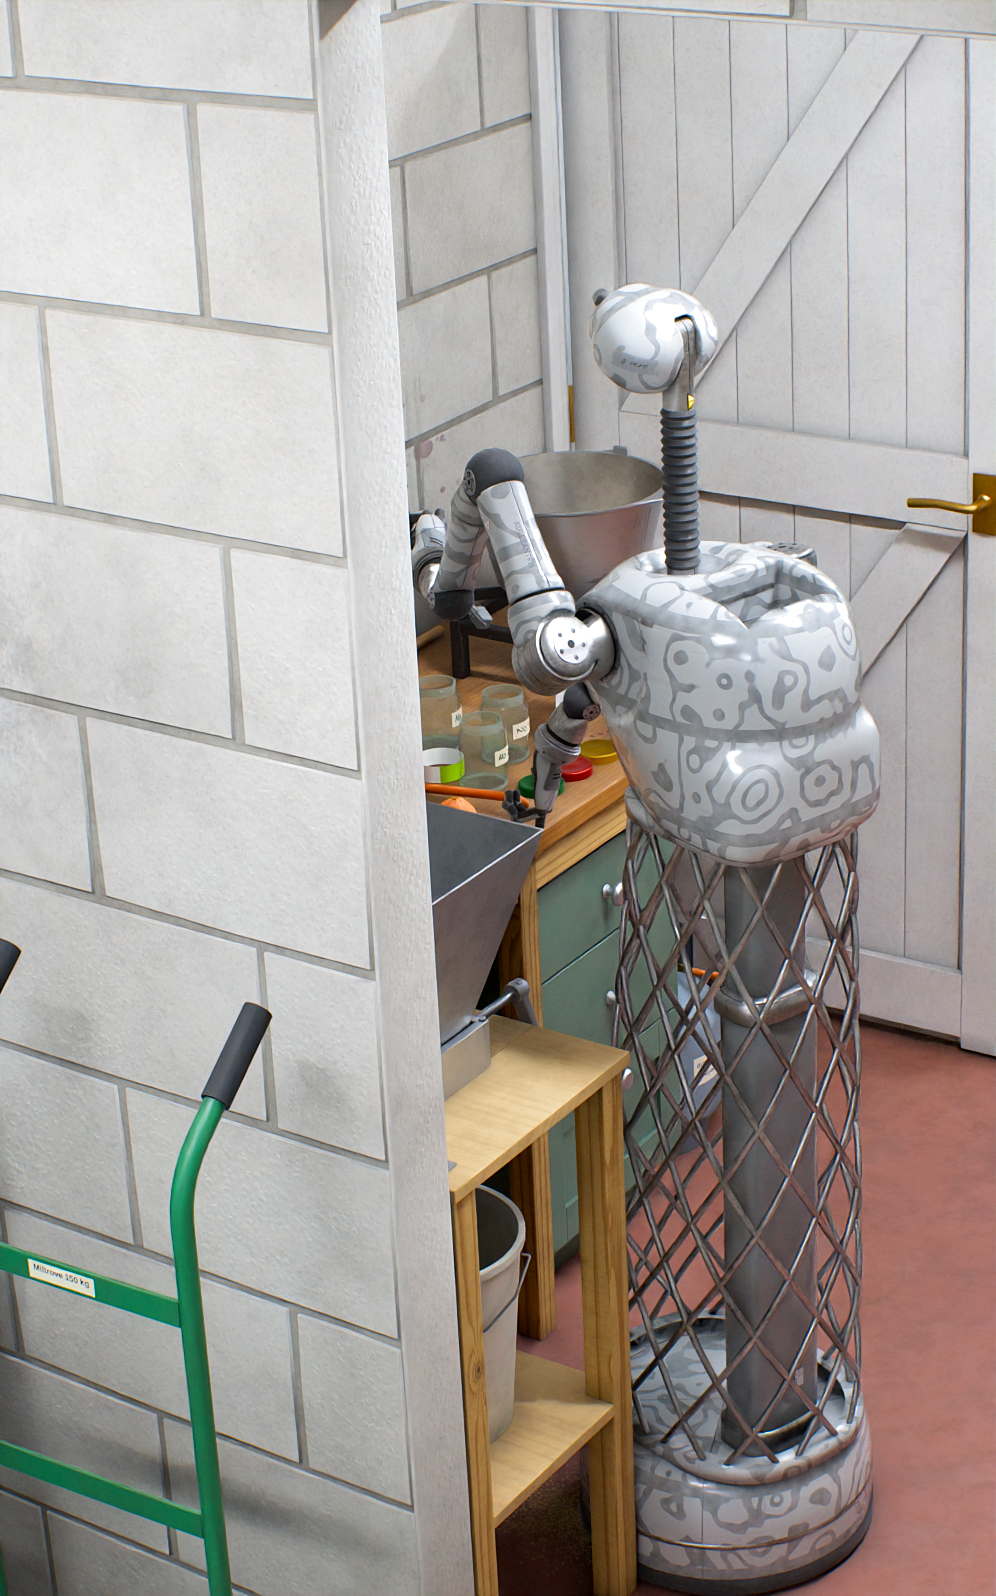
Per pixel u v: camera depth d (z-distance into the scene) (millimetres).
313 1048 3309
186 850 3313
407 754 3188
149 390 3111
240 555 3118
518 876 3607
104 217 3064
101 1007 3481
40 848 3444
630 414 5255
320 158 2890
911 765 5224
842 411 5052
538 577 3631
